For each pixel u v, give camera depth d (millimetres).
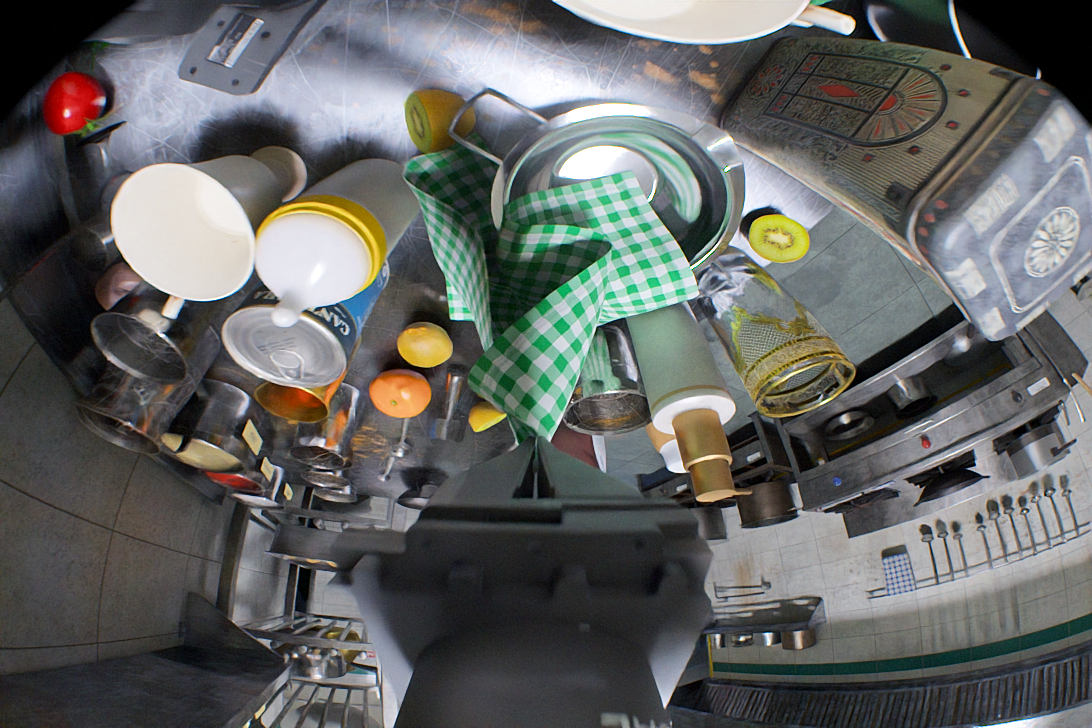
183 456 383
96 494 253
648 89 121
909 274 917
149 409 211
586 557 68
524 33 86
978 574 944
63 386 176
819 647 1661
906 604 1275
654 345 239
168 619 400
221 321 274
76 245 103
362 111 124
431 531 66
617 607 65
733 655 2227
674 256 196
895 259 872
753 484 2181
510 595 66
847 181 76
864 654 1368
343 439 380
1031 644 474
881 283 1002
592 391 274
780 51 68
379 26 67
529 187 183
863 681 1278
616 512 78
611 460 2700
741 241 227
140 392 200
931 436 1057
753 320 188
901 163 51
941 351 1082
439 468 664
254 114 101
